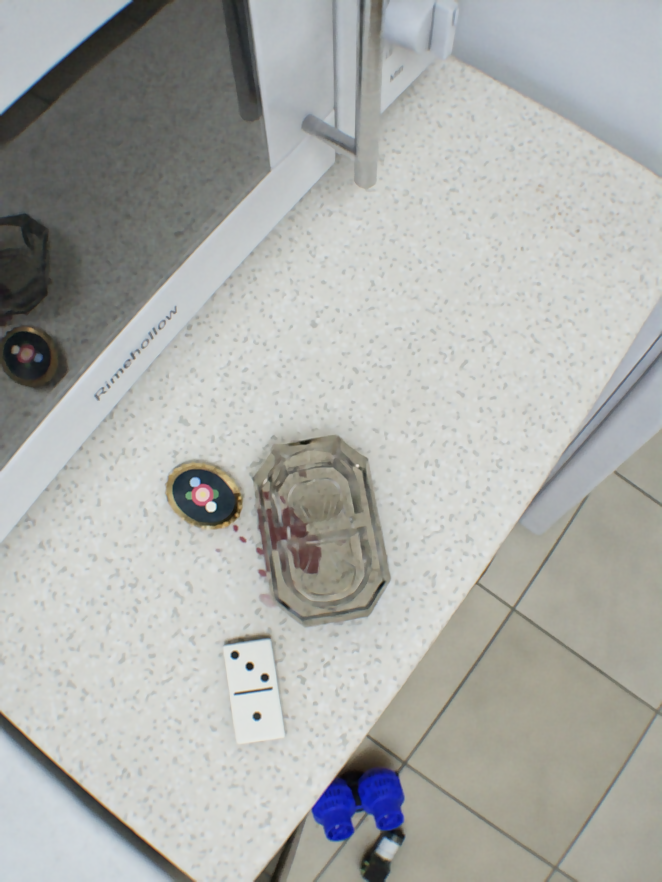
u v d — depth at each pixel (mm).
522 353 428
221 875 343
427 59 466
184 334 433
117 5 229
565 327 433
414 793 1186
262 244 451
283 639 380
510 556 1309
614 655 1252
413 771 1198
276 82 341
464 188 463
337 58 377
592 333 432
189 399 421
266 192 402
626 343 431
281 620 383
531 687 1238
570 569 1300
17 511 376
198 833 350
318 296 440
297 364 427
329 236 453
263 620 383
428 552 393
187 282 389
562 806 1174
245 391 422
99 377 371
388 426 415
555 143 475
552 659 1252
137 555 394
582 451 924
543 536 1319
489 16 480
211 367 427
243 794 356
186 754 362
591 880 1132
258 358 428
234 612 384
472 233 453
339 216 457
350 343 430
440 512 400
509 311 436
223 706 370
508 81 520
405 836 1164
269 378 424
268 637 380
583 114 500
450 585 388
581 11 429
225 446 412
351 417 417
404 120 481
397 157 471
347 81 398
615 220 457
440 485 404
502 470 407
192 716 368
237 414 418
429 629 382
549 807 1174
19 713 368
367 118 346
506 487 404
